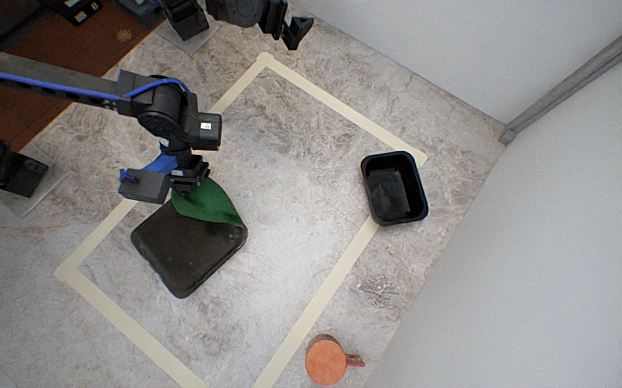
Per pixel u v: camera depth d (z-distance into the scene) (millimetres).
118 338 691
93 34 2005
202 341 690
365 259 744
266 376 669
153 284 726
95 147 832
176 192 637
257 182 803
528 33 631
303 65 913
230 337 692
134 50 929
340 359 605
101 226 767
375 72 906
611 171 382
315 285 726
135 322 701
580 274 323
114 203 785
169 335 693
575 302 306
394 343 657
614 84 514
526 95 744
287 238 759
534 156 621
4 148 693
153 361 677
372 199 788
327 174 810
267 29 524
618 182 359
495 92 790
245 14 444
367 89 889
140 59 919
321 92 885
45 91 415
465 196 792
